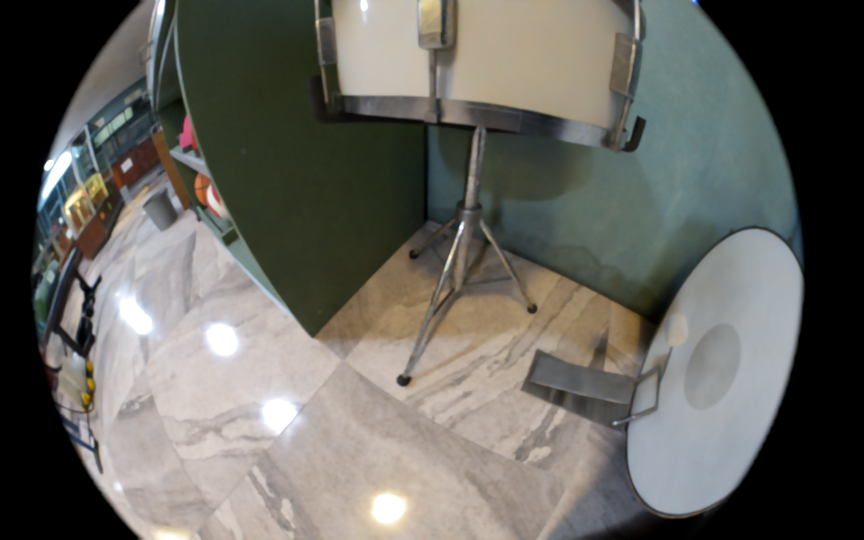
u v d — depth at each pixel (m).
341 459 0.375
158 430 0.294
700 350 0.218
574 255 0.620
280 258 0.392
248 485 0.292
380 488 0.338
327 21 0.126
